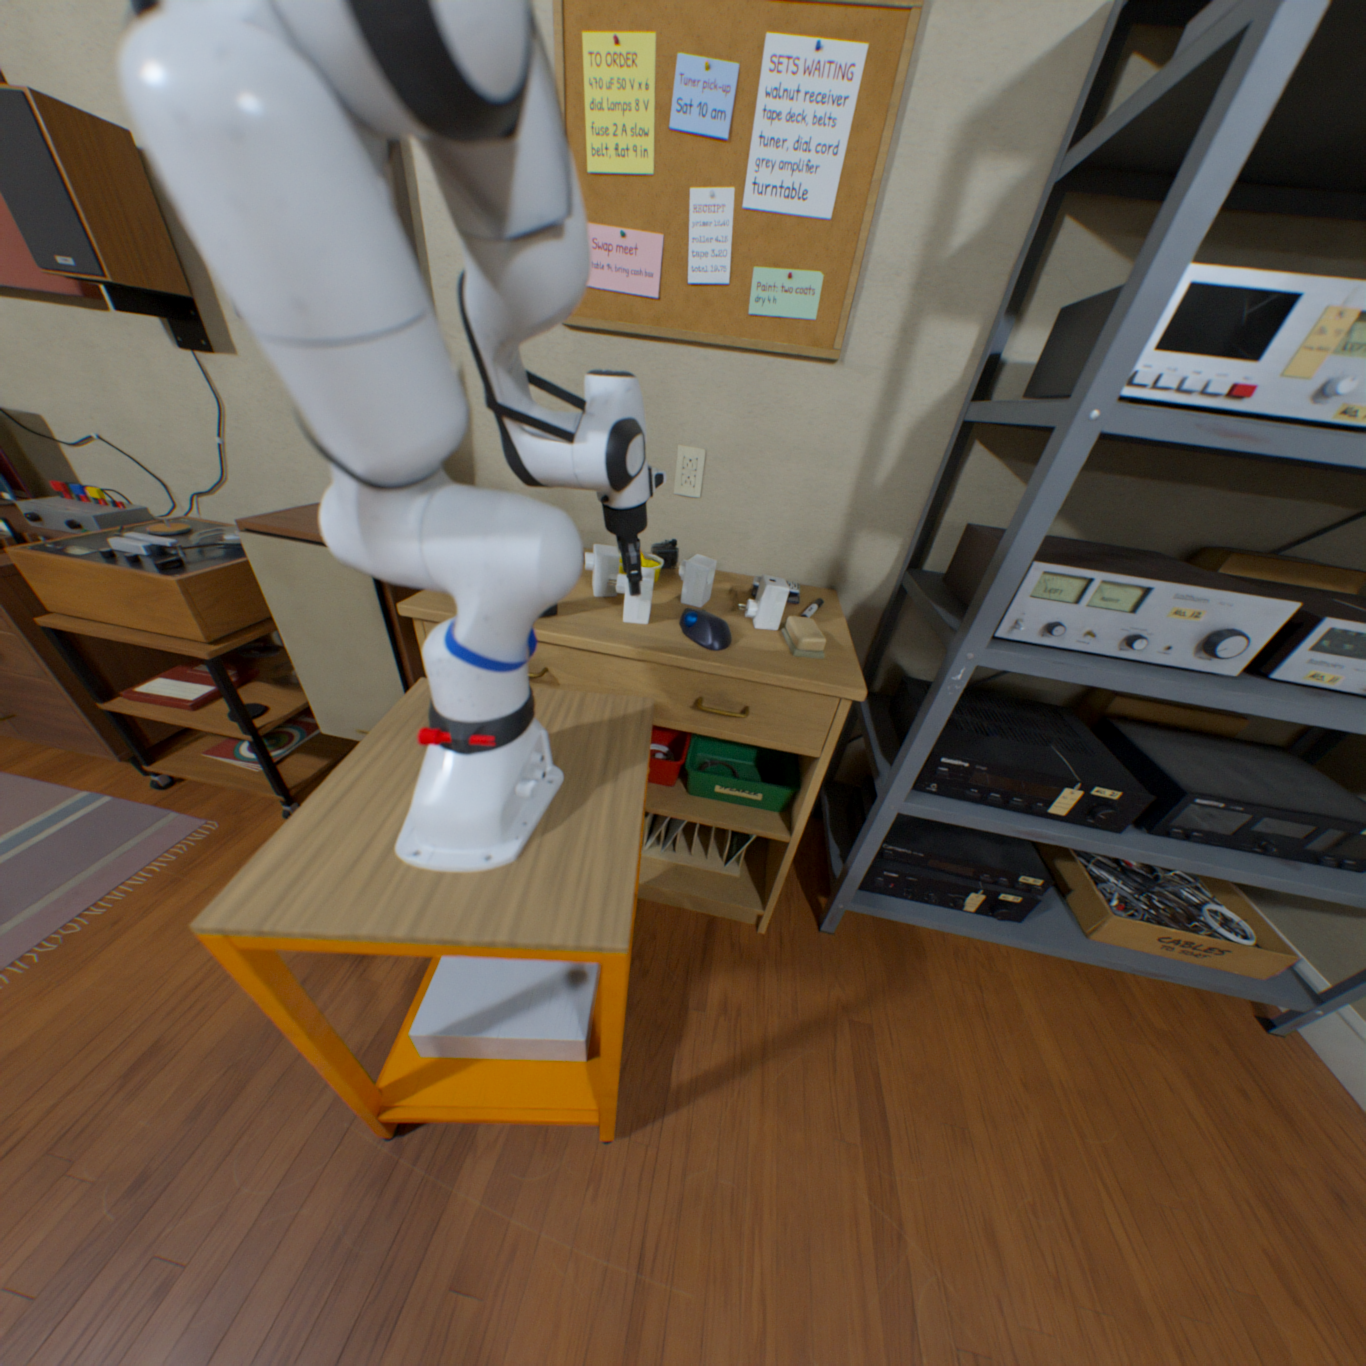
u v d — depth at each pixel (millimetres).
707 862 1267
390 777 614
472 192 333
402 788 601
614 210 895
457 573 420
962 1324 728
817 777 911
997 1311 743
